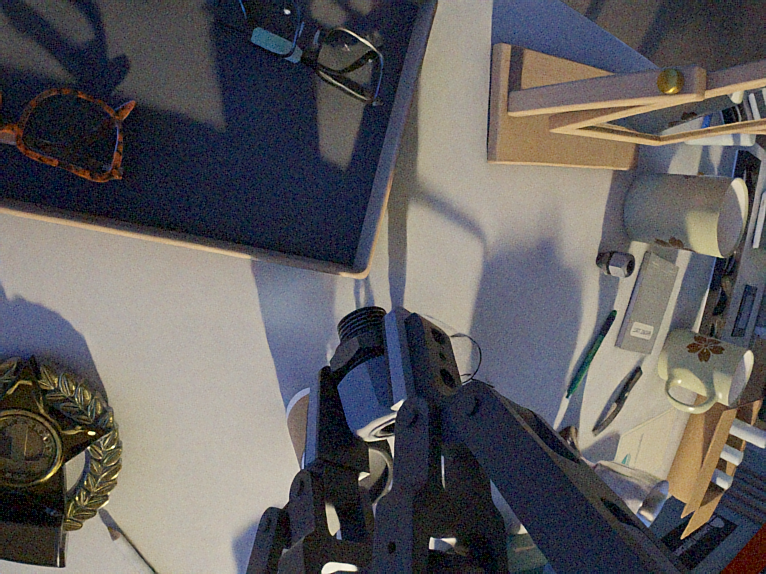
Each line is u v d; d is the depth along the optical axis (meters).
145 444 0.310
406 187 0.375
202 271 0.305
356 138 0.333
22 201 0.232
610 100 0.297
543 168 0.454
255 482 0.365
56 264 0.256
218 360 0.326
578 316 0.546
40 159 0.217
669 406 0.771
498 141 0.393
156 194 0.272
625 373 0.647
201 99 0.272
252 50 0.280
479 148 0.405
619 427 0.681
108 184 0.256
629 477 0.492
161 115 0.262
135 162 0.261
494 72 0.385
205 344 0.318
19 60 0.214
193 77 0.266
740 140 0.519
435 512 0.089
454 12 0.359
